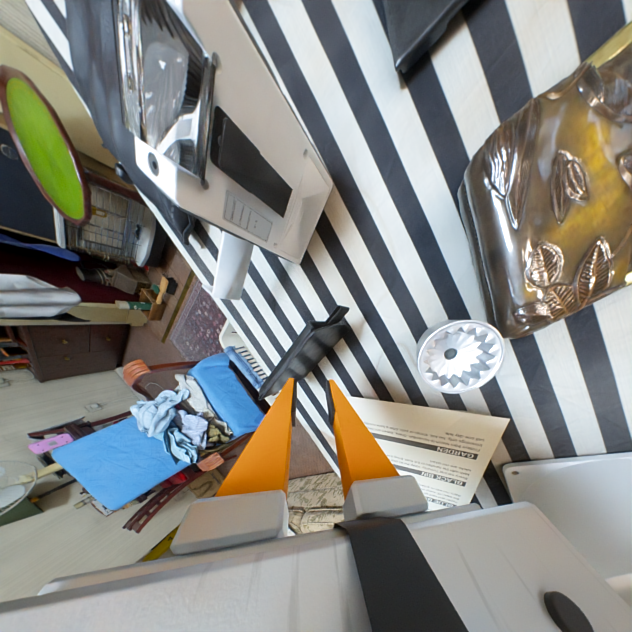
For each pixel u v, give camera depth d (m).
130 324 1.549
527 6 0.079
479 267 0.110
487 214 0.089
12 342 1.333
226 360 1.121
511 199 0.083
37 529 1.426
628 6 0.072
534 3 0.079
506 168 0.079
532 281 0.090
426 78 0.097
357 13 0.097
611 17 0.074
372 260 0.140
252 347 0.225
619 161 0.076
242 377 1.407
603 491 0.119
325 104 0.115
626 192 0.078
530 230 0.084
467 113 0.097
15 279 0.788
